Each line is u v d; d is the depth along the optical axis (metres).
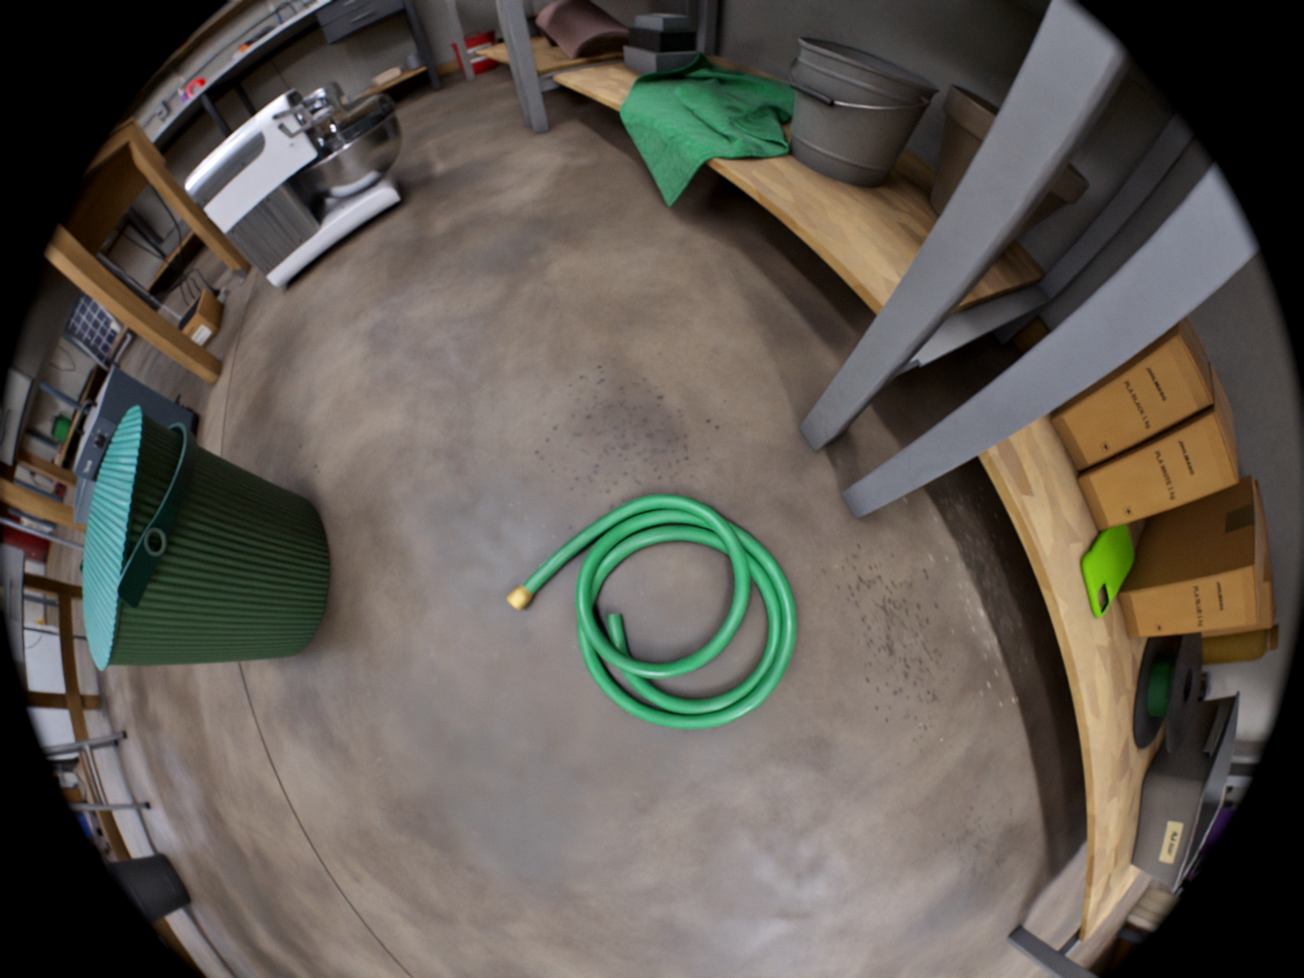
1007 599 0.421
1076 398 0.269
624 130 0.746
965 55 0.210
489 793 0.376
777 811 0.366
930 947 0.251
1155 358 0.136
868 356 0.307
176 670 0.385
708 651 0.407
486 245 0.611
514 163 0.711
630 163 0.683
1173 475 0.145
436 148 0.799
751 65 0.623
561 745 0.396
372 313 0.580
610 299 0.556
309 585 0.405
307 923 0.248
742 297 0.554
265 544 0.329
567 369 0.522
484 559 0.455
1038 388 0.161
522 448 0.492
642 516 0.448
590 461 0.485
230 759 0.348
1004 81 0.195
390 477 0.487
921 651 0.411
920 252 0.195
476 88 1.025
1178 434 0.130
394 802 0.364
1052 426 0.299
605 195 0.642
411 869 0.331
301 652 0.418
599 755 0.392
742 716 0.402
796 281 0.566
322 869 0.307
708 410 0.501
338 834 0.336
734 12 0.481
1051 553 0.262
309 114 0.308
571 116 0.797
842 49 0.266
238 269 0.671
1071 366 0.130
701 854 0.352
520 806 0.372
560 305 0.556
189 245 0.979
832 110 0.300
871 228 0.374
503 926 0.310
